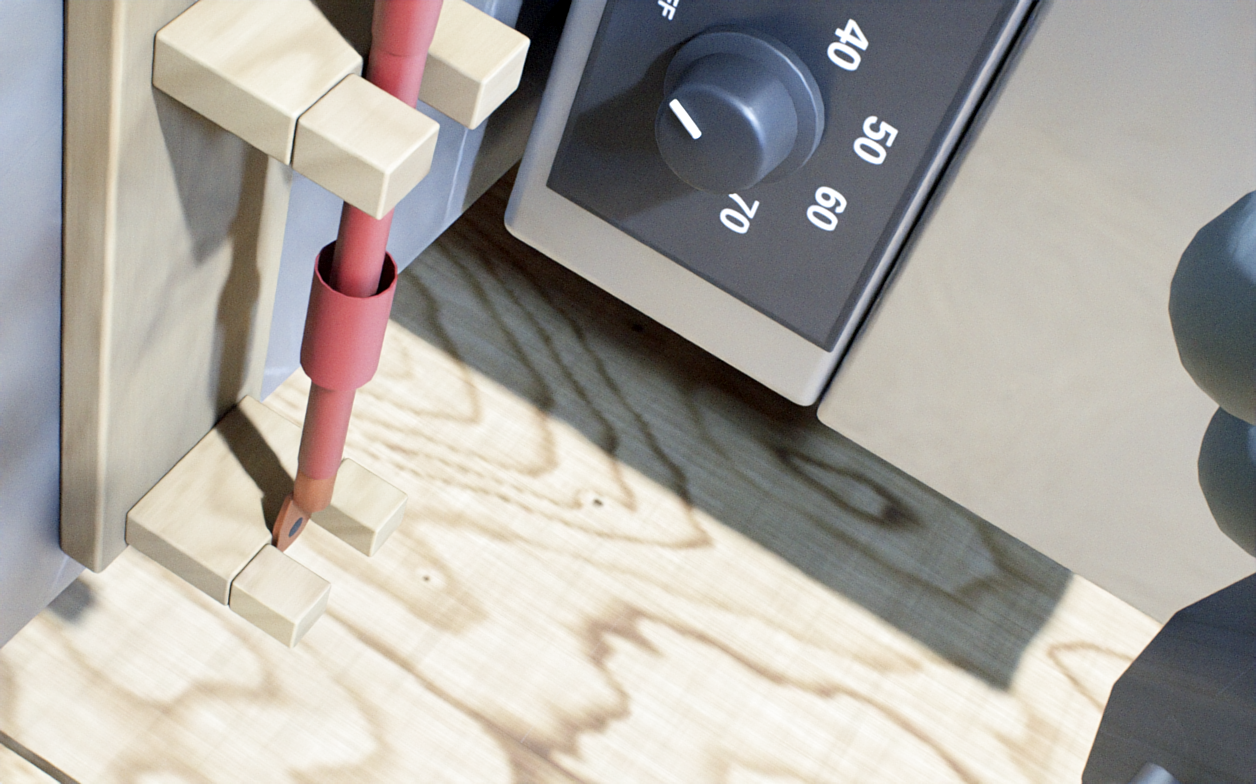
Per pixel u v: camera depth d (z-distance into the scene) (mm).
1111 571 496
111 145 310
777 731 587
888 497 667
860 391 501
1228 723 64
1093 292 448
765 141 439
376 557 590
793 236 478
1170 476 469
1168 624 74
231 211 367
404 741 549
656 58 466
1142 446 467
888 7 426
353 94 301
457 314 670
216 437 424
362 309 345
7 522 384
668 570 618
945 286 467
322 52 305
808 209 471
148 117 314
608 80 477
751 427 672
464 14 319
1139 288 441
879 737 596
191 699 539
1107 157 425
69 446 383
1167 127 413
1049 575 663
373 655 566
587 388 663
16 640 537
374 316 349
